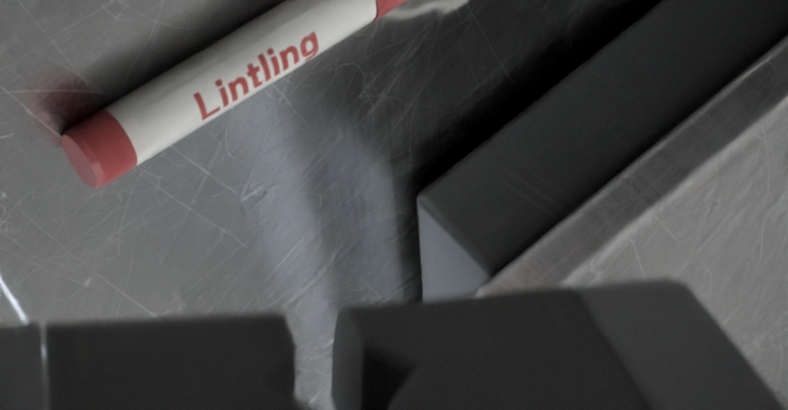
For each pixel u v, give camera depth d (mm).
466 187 602
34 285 475
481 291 570
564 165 604
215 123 480
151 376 62
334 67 506
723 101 596
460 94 585
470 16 546
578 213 580
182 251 524
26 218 446
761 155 613
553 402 62
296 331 638
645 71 620
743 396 62
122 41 418
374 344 65
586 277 572
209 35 444
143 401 61
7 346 64
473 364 64
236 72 439
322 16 451
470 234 594
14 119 410
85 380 62
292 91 498
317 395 706
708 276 694
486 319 67
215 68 437
